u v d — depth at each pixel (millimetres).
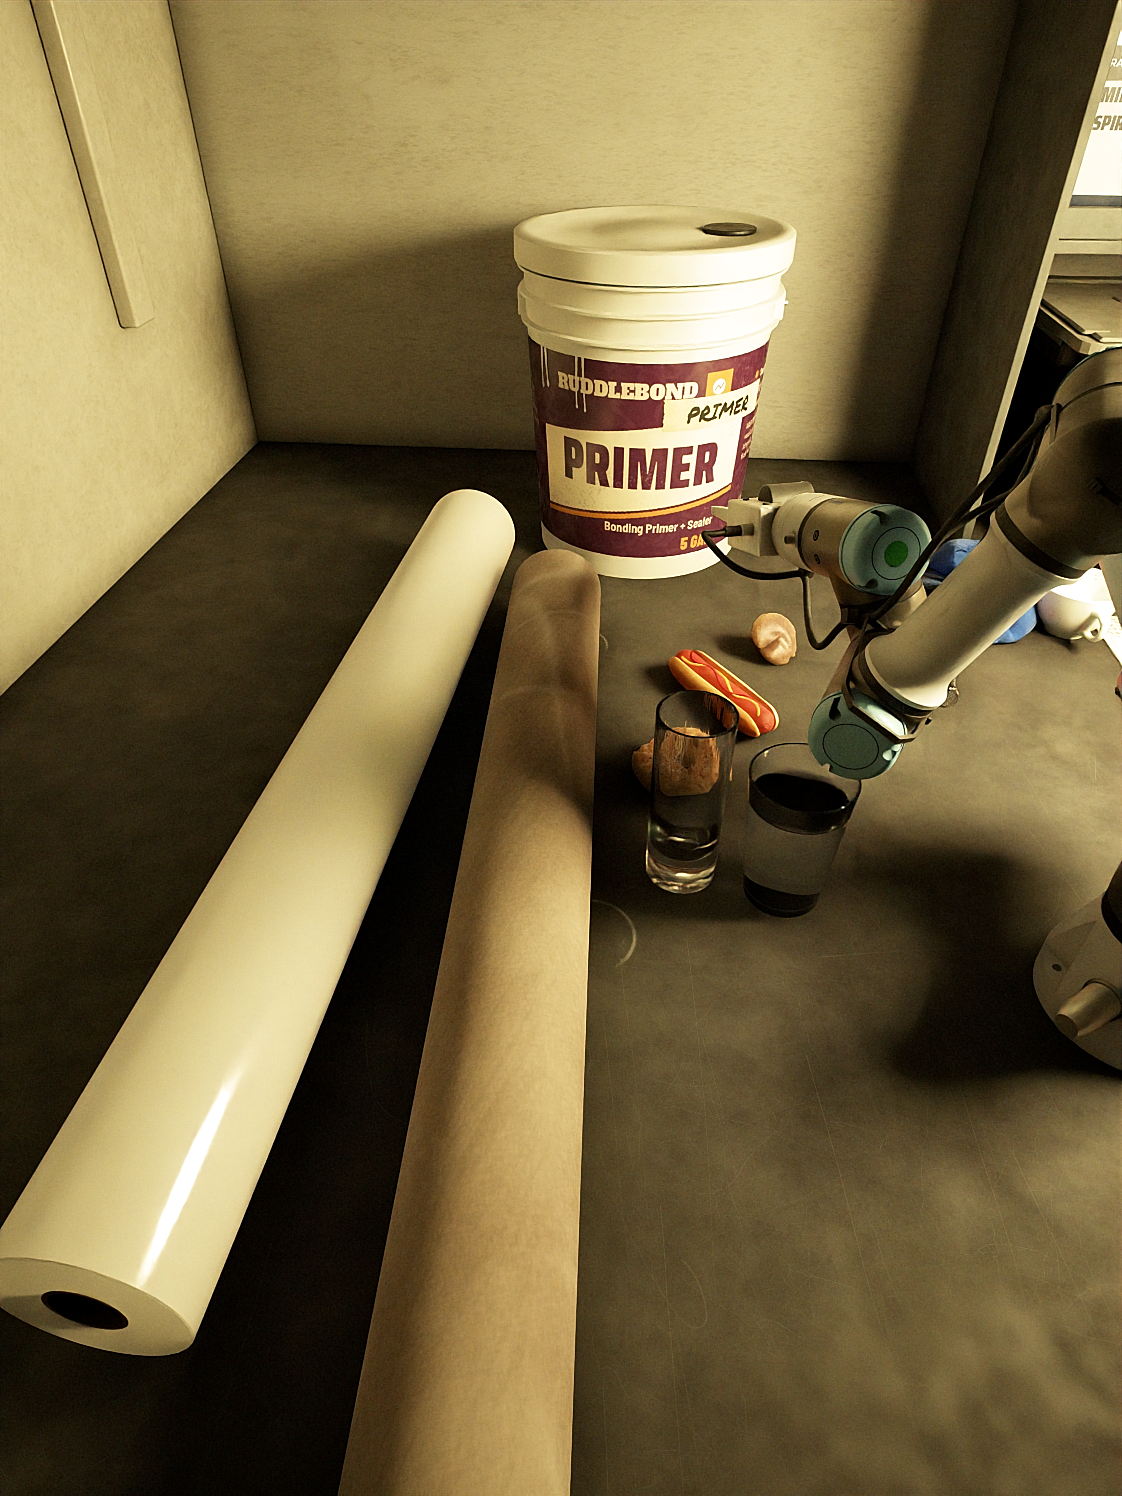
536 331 1038
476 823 688
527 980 557
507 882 618
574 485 1119
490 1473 368
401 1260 442
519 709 779
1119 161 1019
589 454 1080
